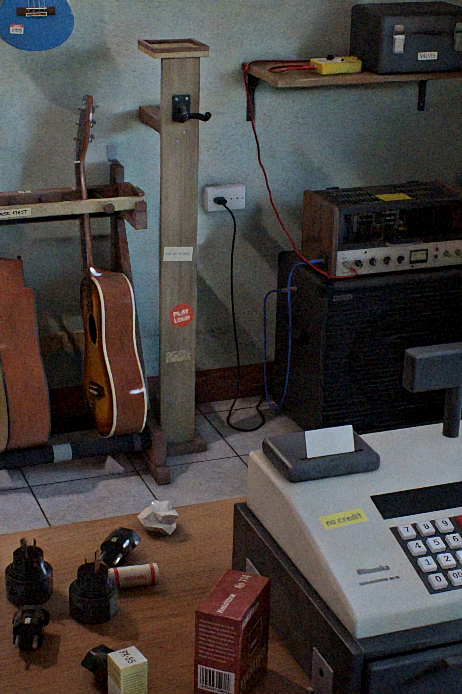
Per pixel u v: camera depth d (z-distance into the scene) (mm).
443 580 1427
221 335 4303
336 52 4105
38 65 3804
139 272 4129
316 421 4047
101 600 1567
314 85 3821
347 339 3999
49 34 3674
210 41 3955
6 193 3795
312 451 1551
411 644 1386
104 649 1478
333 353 3986
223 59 3988
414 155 4321
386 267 3975
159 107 3965
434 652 1391
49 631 1563
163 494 3791
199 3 3904
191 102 3668
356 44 3971
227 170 4114
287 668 1508
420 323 4057
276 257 4275
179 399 3971
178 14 3894
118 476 3883
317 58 3910
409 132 4286
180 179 3734
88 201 3710
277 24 4009
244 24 3973
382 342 4033
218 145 4076
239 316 4302
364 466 1560
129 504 3733
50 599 1624
